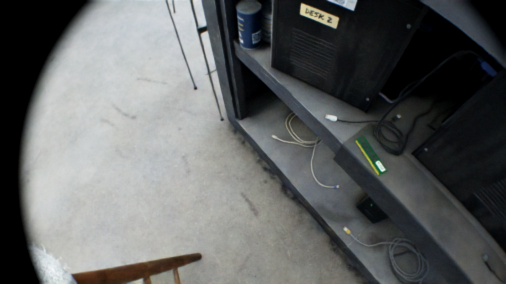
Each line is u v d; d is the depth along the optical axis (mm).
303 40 508
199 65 1304
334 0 398
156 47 1354
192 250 914
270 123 1059
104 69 1269
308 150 1015
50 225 901
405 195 511
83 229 911
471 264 456
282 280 892
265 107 1092
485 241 478
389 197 523
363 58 470
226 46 712
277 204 1009
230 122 1161
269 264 912
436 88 657
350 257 914
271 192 1029
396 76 662
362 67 489
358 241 868
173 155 1072
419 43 741
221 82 908
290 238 956
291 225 977
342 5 399
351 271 918
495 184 407
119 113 1148
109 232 916
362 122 570
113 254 883
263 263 912
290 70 608
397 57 427
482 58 319
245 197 1013
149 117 1147
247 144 1117
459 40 714
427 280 827
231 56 729
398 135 572
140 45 1358
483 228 493
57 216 920
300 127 1060
